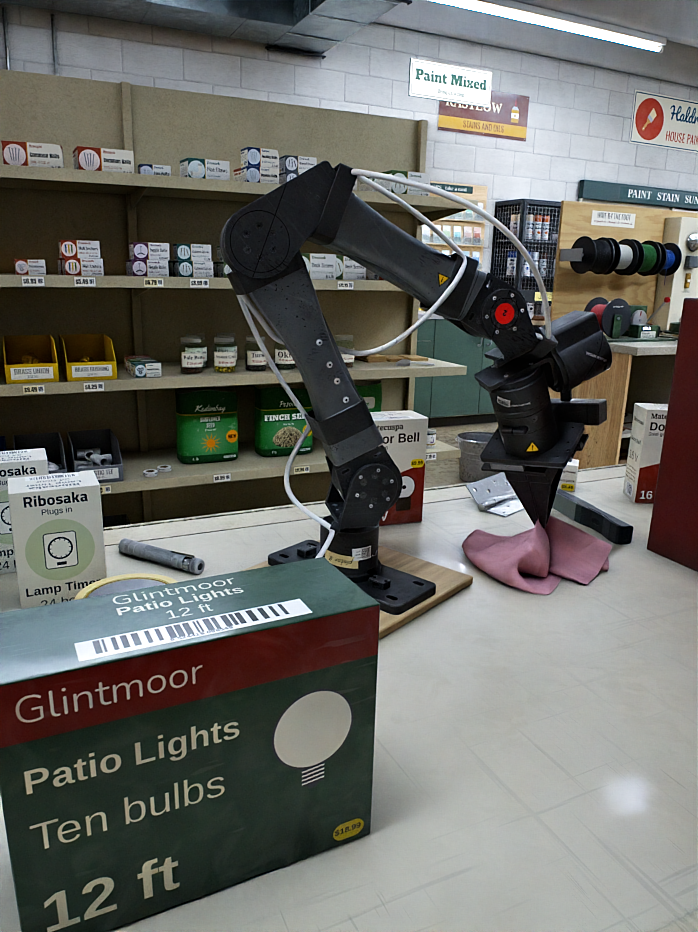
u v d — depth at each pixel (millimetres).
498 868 412
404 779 484
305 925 372
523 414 747
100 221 2457
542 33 5673
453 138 5719
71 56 4445
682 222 3655
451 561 856
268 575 423
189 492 2854
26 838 330
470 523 988
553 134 6109
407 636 676
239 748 372
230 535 922
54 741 324
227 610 378
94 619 365
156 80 4688
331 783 409
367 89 5312
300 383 2938
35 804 327
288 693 378
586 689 595
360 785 420
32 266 2069
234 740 369
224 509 2938
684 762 506
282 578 420
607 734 536
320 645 380
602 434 3360
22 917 339
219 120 2537
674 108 6595
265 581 415
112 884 358
